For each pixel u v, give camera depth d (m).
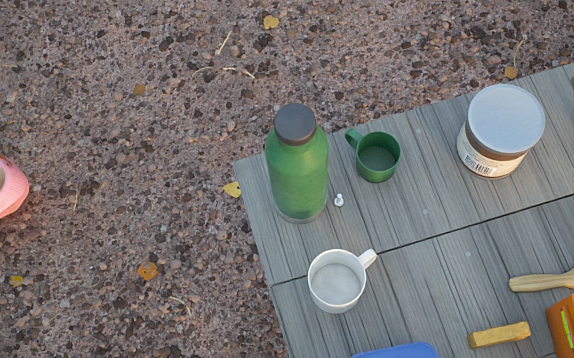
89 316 1.892
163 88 2.124
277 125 0.900
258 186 1.197
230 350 1.853
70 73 2.160
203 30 2.196
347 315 1.116
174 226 1.976
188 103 2.108
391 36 2.164
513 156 1.093
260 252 1.157
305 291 1.132
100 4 2.242
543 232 1.151
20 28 2.223
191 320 1.878
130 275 1.929
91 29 2.211
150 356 1.854
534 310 1.108
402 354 1.019
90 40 2.198
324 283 1.130
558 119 1.220
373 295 1.125
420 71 2.118
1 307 1.914
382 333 1.104
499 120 1.088
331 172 1.201
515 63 2.111
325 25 2.185
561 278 1.110
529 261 1.135
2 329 1.894
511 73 2.099
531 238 1.148
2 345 1.879
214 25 2.200
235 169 1.209
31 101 2.130
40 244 1.967
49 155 2.066
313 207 1.107
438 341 1.097
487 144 1.074
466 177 1.189
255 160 1.214
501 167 1.133
